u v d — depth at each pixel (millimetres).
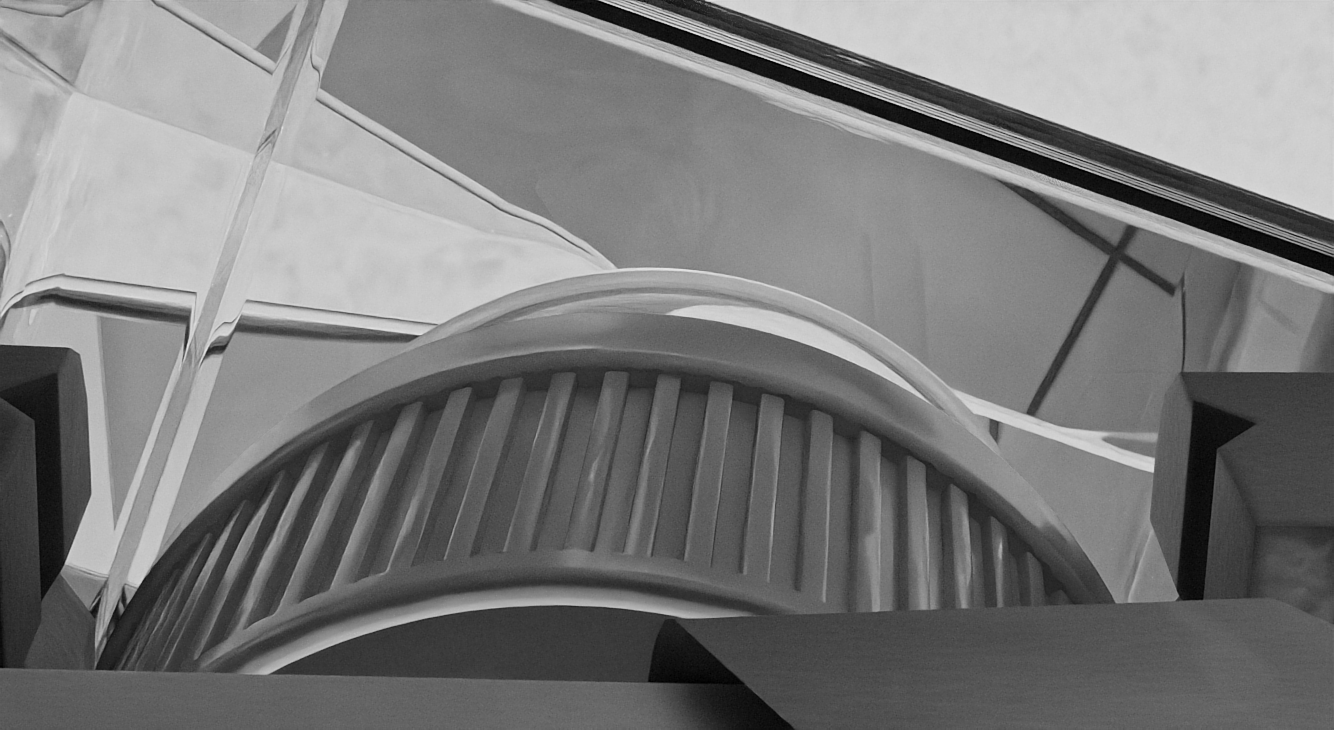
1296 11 439
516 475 95
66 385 111
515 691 66
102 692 65
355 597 87
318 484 100
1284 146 441
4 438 103
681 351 103
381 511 93
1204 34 435
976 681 61
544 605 95
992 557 99
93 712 63
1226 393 111
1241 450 106
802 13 418
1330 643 65
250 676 66
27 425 105
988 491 103
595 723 63
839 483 98
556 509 92
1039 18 428
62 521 111
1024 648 64
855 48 421
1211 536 106
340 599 87
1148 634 66
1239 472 104
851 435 102
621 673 95
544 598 86
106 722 62
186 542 104
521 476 95
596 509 91
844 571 92
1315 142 442
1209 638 65
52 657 114
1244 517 101
